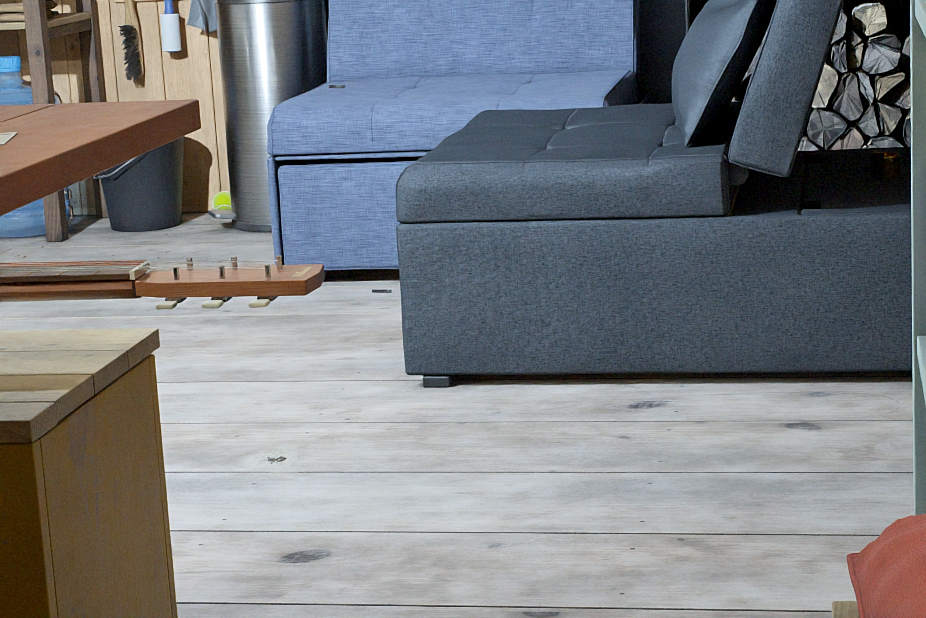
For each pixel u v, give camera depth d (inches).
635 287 138.30
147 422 82.14
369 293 176.03
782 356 137.54
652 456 123.20
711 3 144.99
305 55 206.62
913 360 80.64
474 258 139.88
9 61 213.65
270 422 135.86
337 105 178.29
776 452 122.62
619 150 140.31
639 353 139.31
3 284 76.88
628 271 138.14
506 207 138.76
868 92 184.56
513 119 161.15
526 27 196.89
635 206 137.11
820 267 135.74
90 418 75.94
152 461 82.67
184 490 121.62
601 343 139.59
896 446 122.51
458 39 197.99
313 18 206.86
